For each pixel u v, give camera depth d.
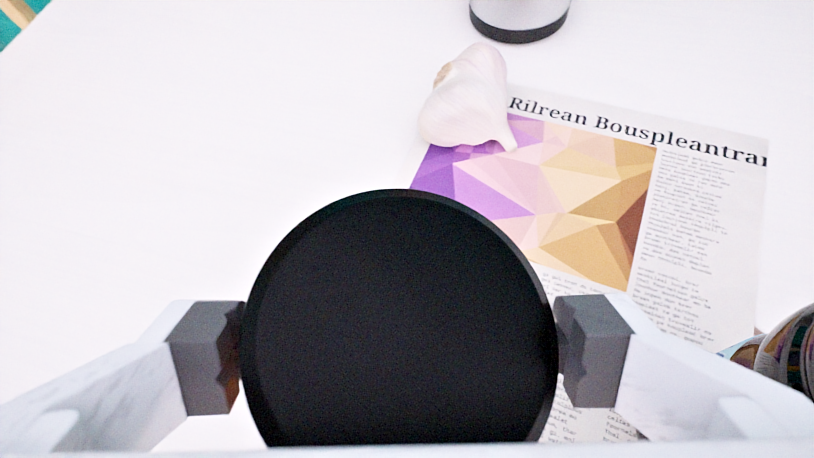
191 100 0.349
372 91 0.333
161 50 0.383
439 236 0.096
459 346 0.088
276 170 0.307
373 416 0.080
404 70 0.340
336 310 0.086
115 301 0.272
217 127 0.332
